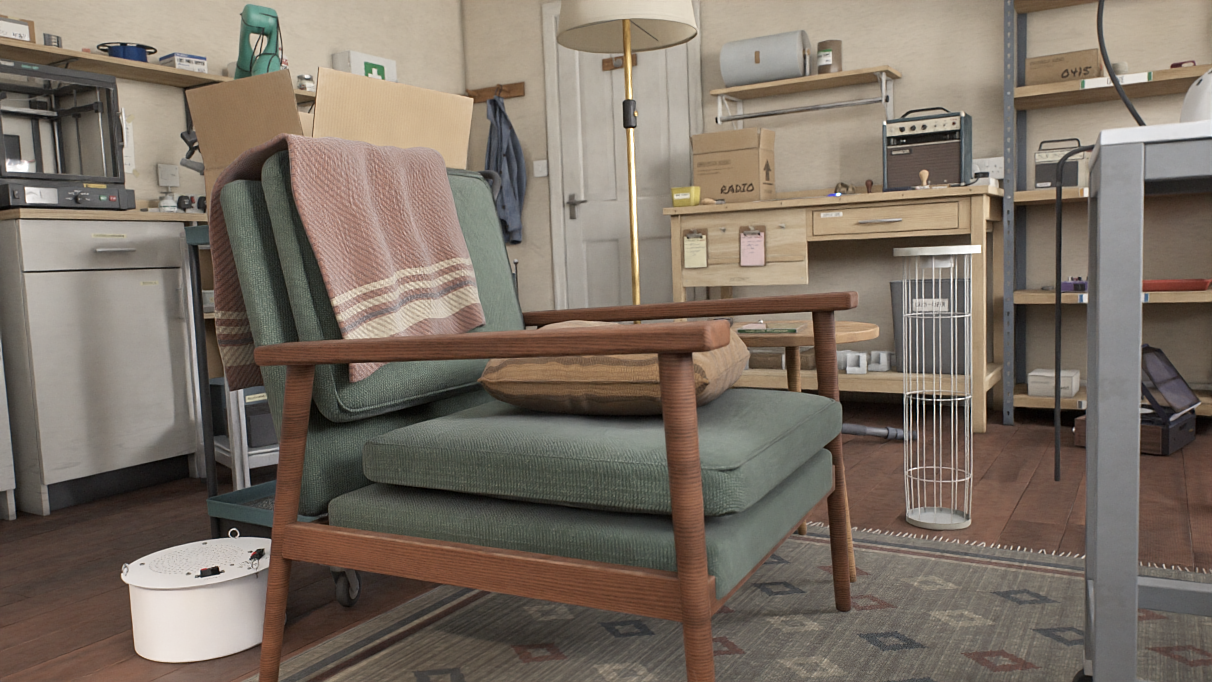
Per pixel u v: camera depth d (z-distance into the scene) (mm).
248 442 2834
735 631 1650
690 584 1069
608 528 1208
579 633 1668
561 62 4810
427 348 1187
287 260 1418
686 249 3879
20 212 2576
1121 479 936
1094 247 1232
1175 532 2122
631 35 2358
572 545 1219
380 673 1536
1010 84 3339
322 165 1433
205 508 2694
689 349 1017
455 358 1170
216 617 1627
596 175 4770
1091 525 1267
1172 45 3400
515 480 1257
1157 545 2037
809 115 4143
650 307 1813
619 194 4704
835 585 1722
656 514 1255
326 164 1437
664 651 1577
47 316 2663
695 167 4049
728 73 4096
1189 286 3153
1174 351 3492
